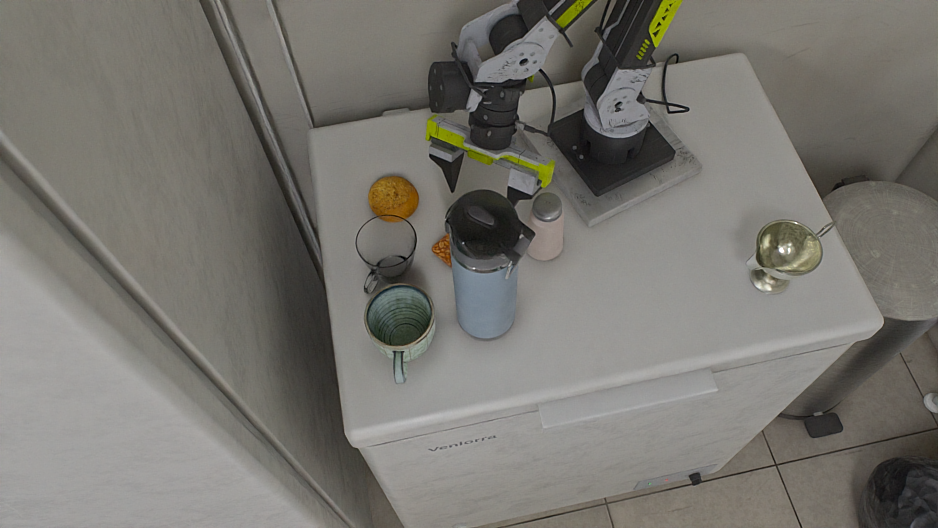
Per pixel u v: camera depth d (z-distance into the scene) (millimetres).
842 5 1320
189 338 649
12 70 426
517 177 985
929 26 1422
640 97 995
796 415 1795
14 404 540
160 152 671
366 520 1601
